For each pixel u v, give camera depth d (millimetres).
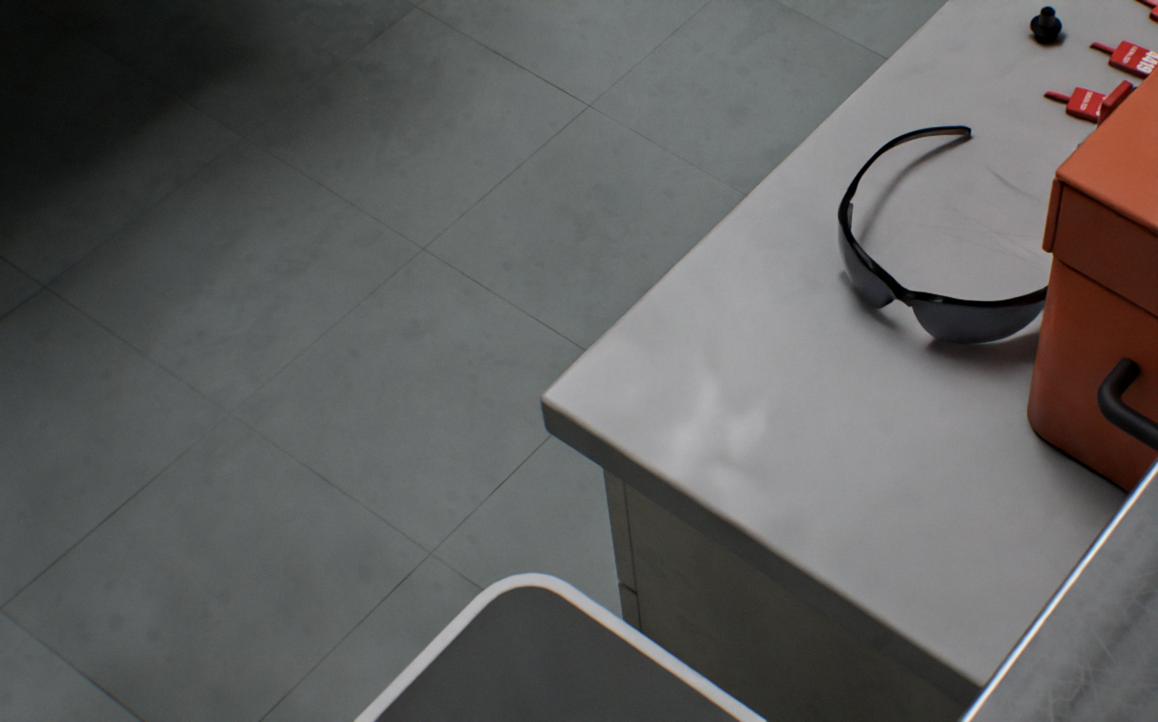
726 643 1186
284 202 2358
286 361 2207
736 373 1079
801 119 2463
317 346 2221
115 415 2157
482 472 2115
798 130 2450
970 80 1229
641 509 1132
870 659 1070
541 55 2527
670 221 2350
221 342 2222
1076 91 1215
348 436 2143
